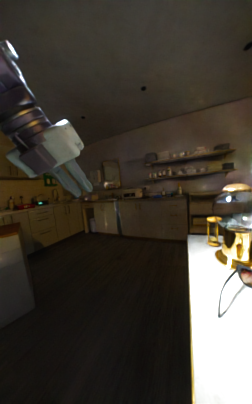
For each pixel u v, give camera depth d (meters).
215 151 1.787
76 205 2.738
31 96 0.133
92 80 1.264
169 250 1.787
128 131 2.628
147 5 0.708
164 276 1.254
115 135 2.778
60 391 0.486
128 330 0.755
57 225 2.261
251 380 0.128
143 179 2.594
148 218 2.116
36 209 1.940
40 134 0.145
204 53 1.051
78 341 0.700
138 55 1.043
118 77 1.265
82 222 2.868
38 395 0.472
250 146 1.757
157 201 2.018
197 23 0.819
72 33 0.818
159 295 1.020
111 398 0.463
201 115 2.003
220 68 1.215
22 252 0.962
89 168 3.216
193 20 0.800
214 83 1.425
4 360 0.596
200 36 0.908
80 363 0.591
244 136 1.776
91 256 1.801
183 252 1.684
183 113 2.091
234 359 0.150
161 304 0.930
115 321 0.822
